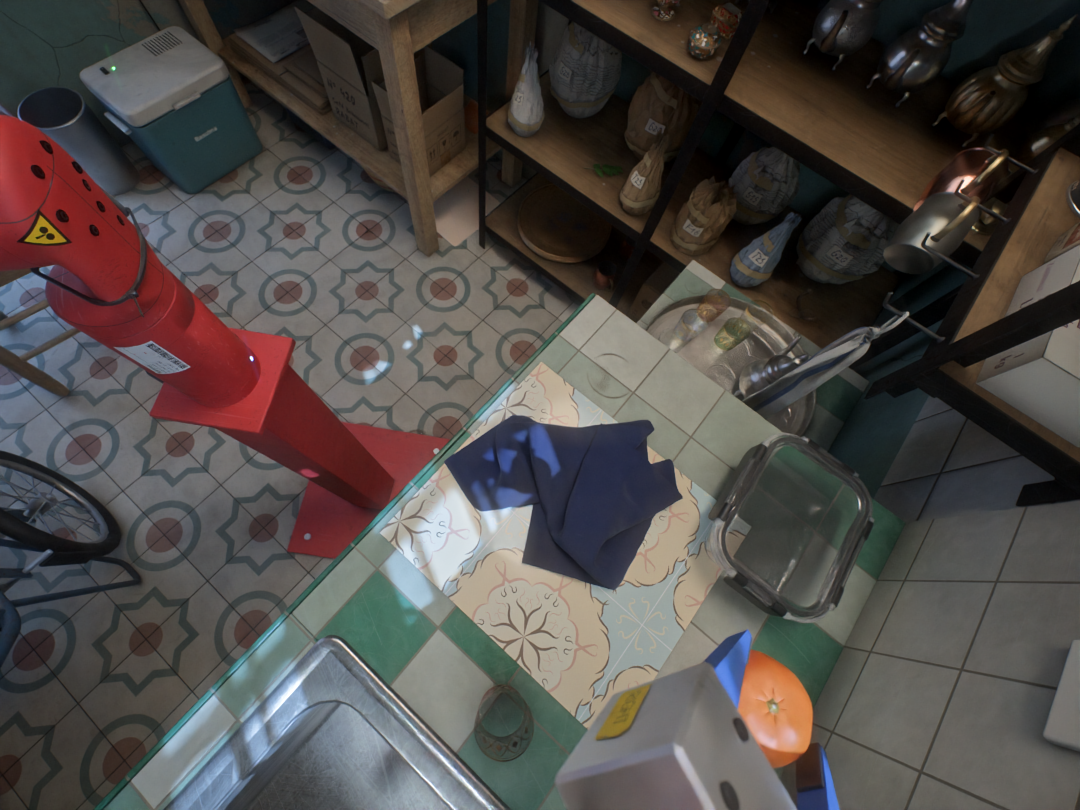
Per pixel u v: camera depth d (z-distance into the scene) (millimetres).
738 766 122
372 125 1495
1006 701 359
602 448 572
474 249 1740
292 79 1608
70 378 1449
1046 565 406
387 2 933
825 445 955
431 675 494
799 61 873
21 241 291
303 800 584
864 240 1004
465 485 564
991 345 413
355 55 1528
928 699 411
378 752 607
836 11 807
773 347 1024
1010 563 436
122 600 1250
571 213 1649
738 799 110
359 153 1571
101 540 1178
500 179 1869
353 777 596
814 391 961
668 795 107
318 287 1631
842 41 822
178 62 1493
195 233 1668
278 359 587
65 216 303
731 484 535
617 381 633
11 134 278
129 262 363
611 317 668
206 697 472
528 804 462
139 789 442
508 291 1687
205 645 1229
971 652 408
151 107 1438
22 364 1261
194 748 456
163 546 1303
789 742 211
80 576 1262
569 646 513
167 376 473
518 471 556
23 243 293
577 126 1303
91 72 1449
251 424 556
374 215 1758
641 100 1144
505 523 553
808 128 811
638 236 1190
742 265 1093
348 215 1749
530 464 573
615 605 531
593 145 1282
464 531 547
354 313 1607
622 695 157
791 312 1133
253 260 1650
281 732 465
